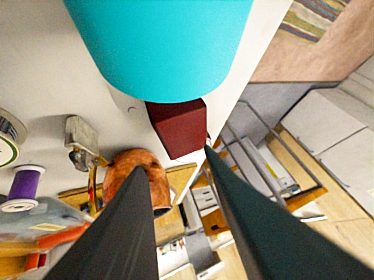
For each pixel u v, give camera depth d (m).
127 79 0.056
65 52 0.096
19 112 0.116
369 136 1.276
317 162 1.737
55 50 0.093
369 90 1.600
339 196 1.575
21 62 0.092
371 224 1.382
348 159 1.431
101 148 0.184
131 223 0.053
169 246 2.895
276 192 0.748
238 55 0.145
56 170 0.187
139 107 0.153
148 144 0.213
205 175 1.357
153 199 0.163
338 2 0.911
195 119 0.124
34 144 0.144
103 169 0.224
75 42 0.094
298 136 1.830
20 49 0.088
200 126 0.136
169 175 0.312
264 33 0.135
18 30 0.081
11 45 0.085
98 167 0.215
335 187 1.594
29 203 0.147
